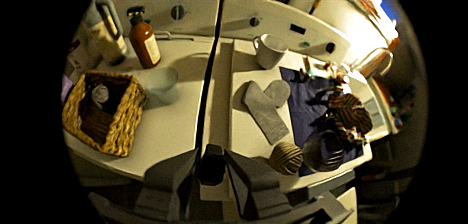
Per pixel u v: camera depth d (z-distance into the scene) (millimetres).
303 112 321
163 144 221
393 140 1066
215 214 779
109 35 191
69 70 195
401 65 647
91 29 131
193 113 272
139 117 217
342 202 267
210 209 794
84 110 162
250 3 359
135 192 660
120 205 526
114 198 532
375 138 468
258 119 277
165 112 255
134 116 198
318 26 424
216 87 322
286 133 276
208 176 102
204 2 337
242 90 309
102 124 180
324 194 57
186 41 389
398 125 571
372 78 835
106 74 169
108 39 195
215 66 357
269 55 312
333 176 246
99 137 164
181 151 225
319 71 453
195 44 390
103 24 153
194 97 293
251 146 246
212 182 102
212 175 104
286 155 186
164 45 358
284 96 329
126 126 175
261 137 260
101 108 166
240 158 98
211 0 336
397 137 1001
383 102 710
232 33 433
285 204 52
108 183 418
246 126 265
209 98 301
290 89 351
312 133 294
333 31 435
